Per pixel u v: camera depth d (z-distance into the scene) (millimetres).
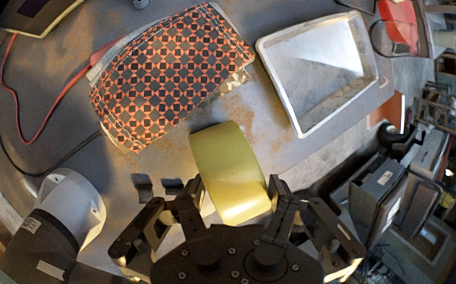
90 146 164
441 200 1993
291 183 1562
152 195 213
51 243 76
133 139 157
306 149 286
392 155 1544
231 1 159
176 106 169
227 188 131
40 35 56
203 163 132
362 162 1930
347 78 260
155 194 222
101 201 189
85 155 164
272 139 255
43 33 59
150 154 200
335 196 1427
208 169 130
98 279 89
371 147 1903
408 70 1767
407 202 1353
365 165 1477
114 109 135
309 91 243
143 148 175
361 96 293
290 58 213
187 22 143
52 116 123
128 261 60
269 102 231
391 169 1272
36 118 108
